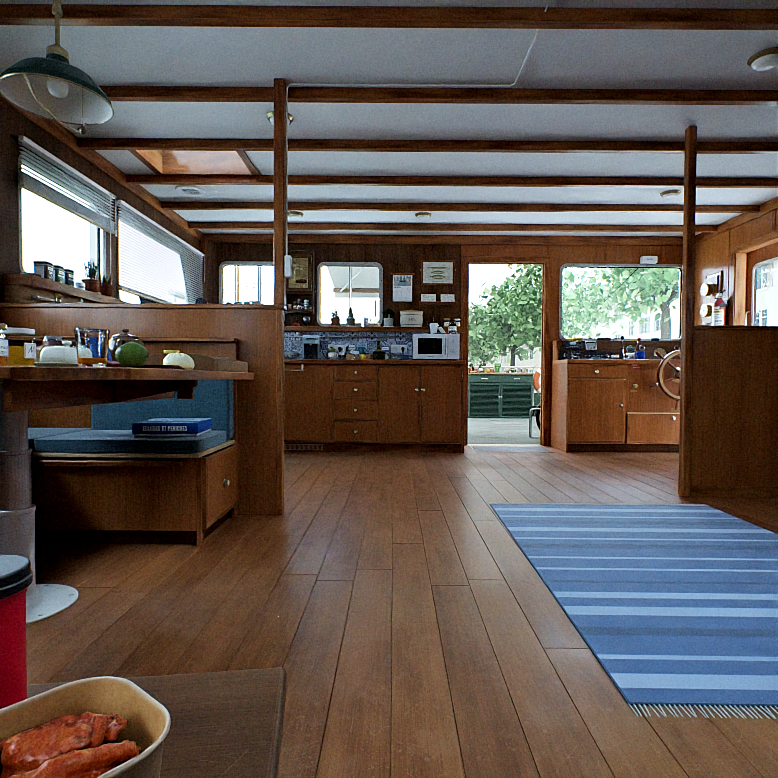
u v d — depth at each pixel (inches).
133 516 89.16
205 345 108.11
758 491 129.94
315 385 203.96
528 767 39.08
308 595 69.84
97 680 15.32
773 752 40.81
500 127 129.45
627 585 73.41
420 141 136.27
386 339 221.22
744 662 53.51
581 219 203.26
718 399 129.69
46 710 14.57
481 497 128.75
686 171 128.90
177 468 88.97
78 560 82.67
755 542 93.29
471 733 42.79
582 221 205.81
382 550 88.30
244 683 19.01
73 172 132.03
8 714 13.93
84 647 56.07
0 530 63.75
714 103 113.10
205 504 89.28
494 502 123.25
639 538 95.27
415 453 203.70
